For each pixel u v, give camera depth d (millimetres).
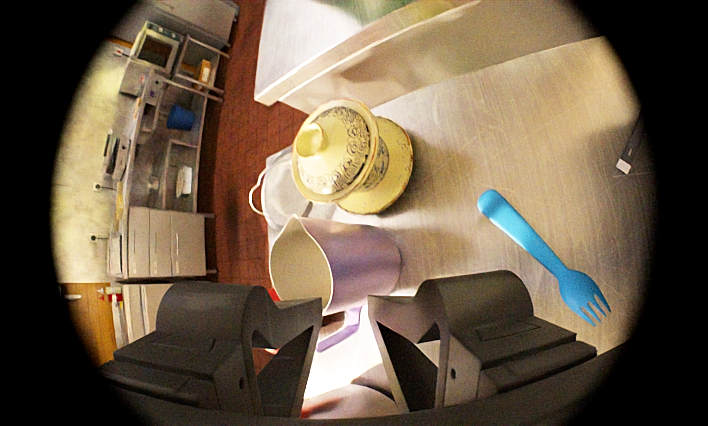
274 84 435
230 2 2781
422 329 53
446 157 248
